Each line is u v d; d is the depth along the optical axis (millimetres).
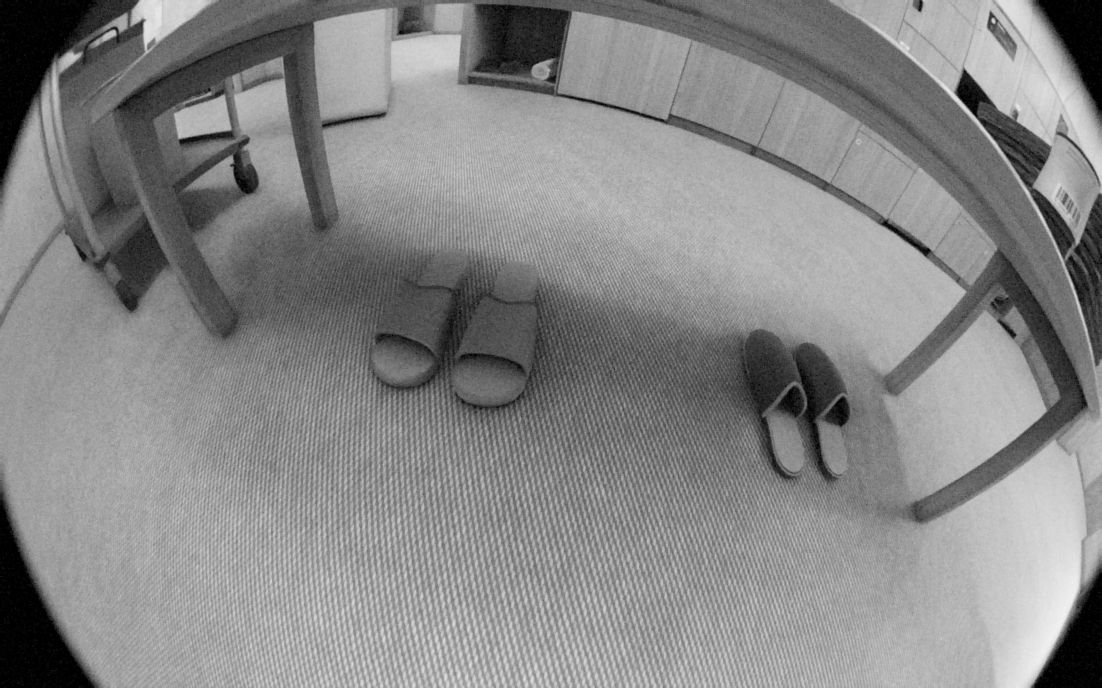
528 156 921
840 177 1332
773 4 59
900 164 1128
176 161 422
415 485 359
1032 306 214
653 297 618
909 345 725
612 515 375
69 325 271
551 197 783
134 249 478
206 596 193
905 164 1126
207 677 120
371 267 557
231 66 232
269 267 520
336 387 411
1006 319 1311
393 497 344
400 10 3457
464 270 548
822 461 444
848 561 348
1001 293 1271
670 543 360
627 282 631
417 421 407
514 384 435
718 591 325
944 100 52
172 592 168
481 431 415
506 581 312
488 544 334
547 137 1045
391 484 353
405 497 348
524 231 680
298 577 258
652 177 965
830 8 52
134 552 163
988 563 294
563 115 1247
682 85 1277
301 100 398
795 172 1433
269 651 188
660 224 789
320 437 365
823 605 307
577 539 352
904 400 578
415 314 435
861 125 1096
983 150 53
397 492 349
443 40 3163
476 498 364
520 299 528
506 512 360
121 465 222
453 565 313
